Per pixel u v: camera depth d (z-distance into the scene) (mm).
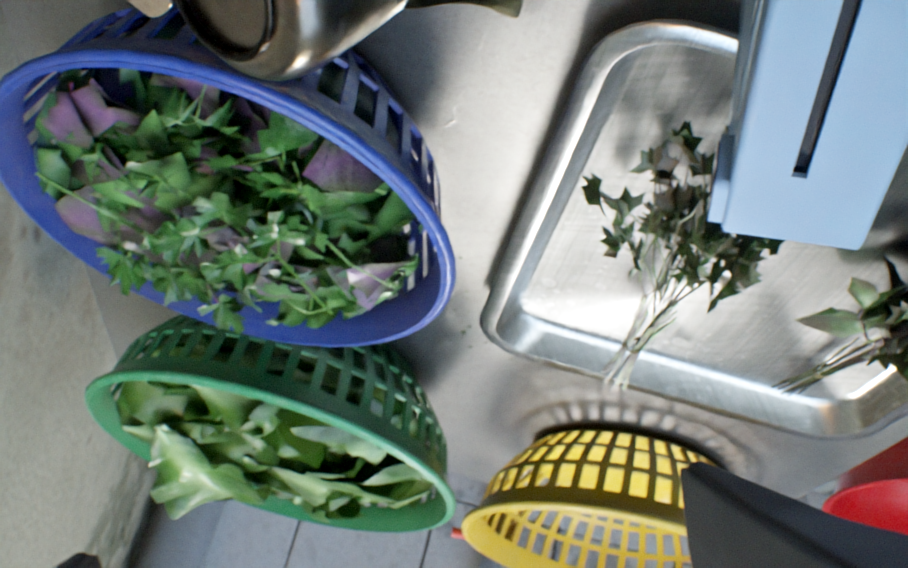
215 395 655
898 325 474
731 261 459
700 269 457
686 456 728
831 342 570
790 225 293
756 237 437
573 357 636
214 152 419
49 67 383
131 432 730
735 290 462
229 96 422
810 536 81
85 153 436
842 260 499
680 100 428
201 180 431
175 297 503
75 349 836
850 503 1474
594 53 390
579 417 753
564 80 437
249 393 606
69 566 102
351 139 379
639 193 493
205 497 771
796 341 578
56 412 831
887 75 233
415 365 743
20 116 451
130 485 1190
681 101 429
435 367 737
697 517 106
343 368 643
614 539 1559
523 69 437
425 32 432
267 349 634
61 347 798
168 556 1272
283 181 408
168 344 651
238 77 365
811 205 282
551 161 457
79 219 481
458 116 477
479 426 818
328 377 650
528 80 443
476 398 769
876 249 484
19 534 818
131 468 1170
